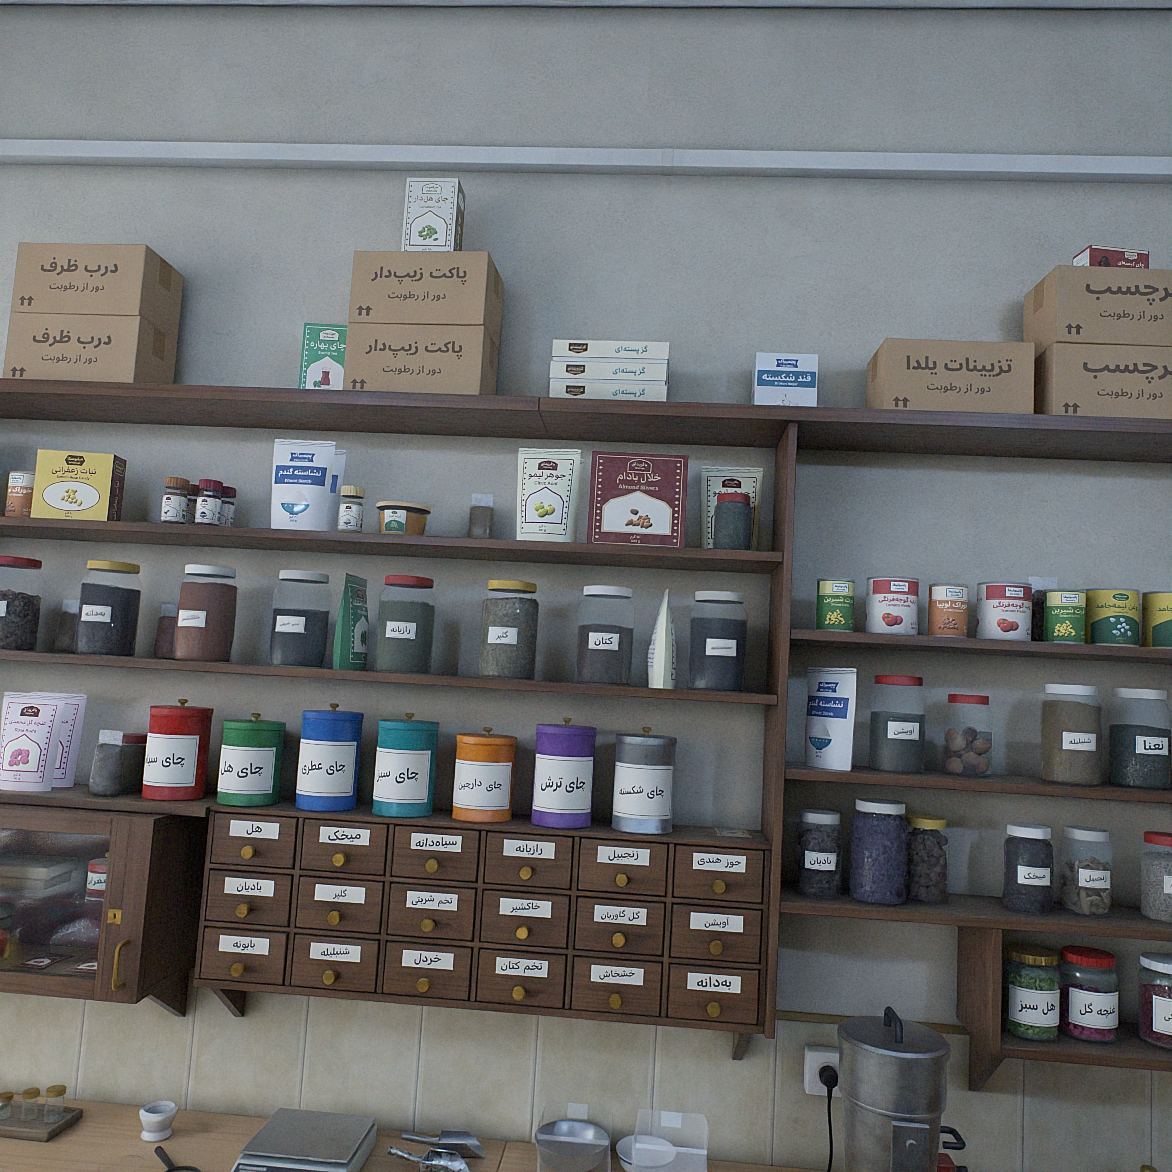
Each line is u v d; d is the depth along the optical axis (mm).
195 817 1990
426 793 1904
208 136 2233
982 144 2100
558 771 1858
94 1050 2039
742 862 1795
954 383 1867
